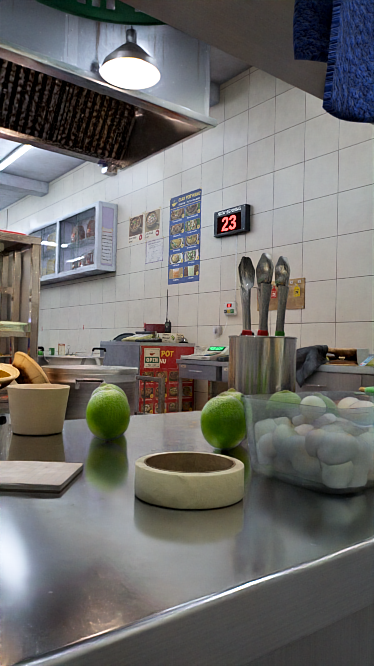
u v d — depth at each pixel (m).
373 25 0.336
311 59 0.344
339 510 0.373
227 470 0.383
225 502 0.374
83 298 6.698
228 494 0.375
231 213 4.445
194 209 4.942
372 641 0.330
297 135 3.977
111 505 0.371
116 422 0.595
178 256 5.117
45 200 7.791
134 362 4.529
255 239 4.292
